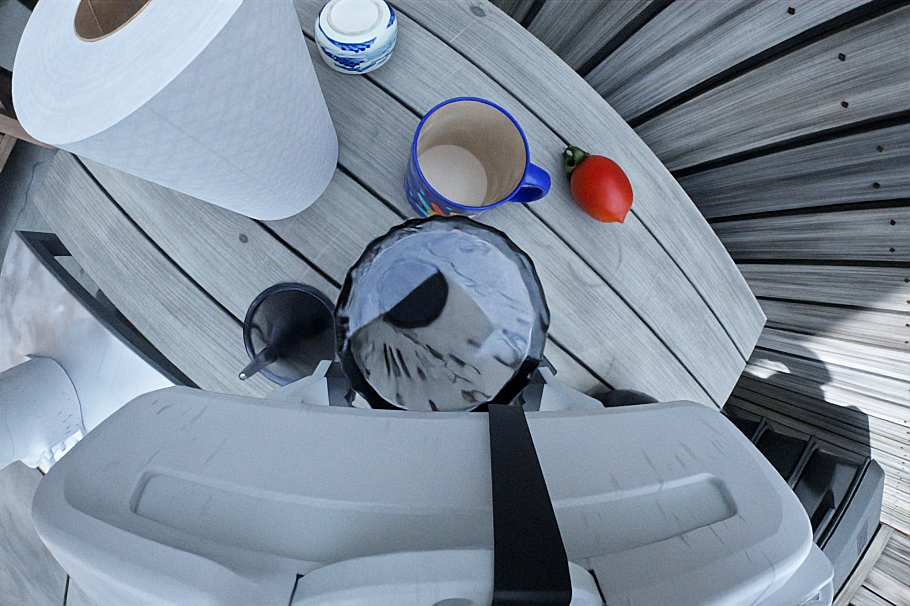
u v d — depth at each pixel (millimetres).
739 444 79
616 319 366
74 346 338
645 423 94
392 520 63
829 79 182
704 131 375
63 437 297
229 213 284
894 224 207
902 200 187
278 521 58
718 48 261
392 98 306
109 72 67
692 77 320
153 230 268
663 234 373
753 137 319
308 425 87
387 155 309
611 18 326
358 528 60
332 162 281
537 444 86
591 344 362
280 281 298
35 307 315
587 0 324
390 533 60
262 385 300
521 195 306
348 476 71
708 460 75
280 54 116
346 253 308
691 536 53
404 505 65
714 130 361
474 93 320
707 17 239
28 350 312
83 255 250
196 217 278
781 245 410
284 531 56
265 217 273
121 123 72
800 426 767
